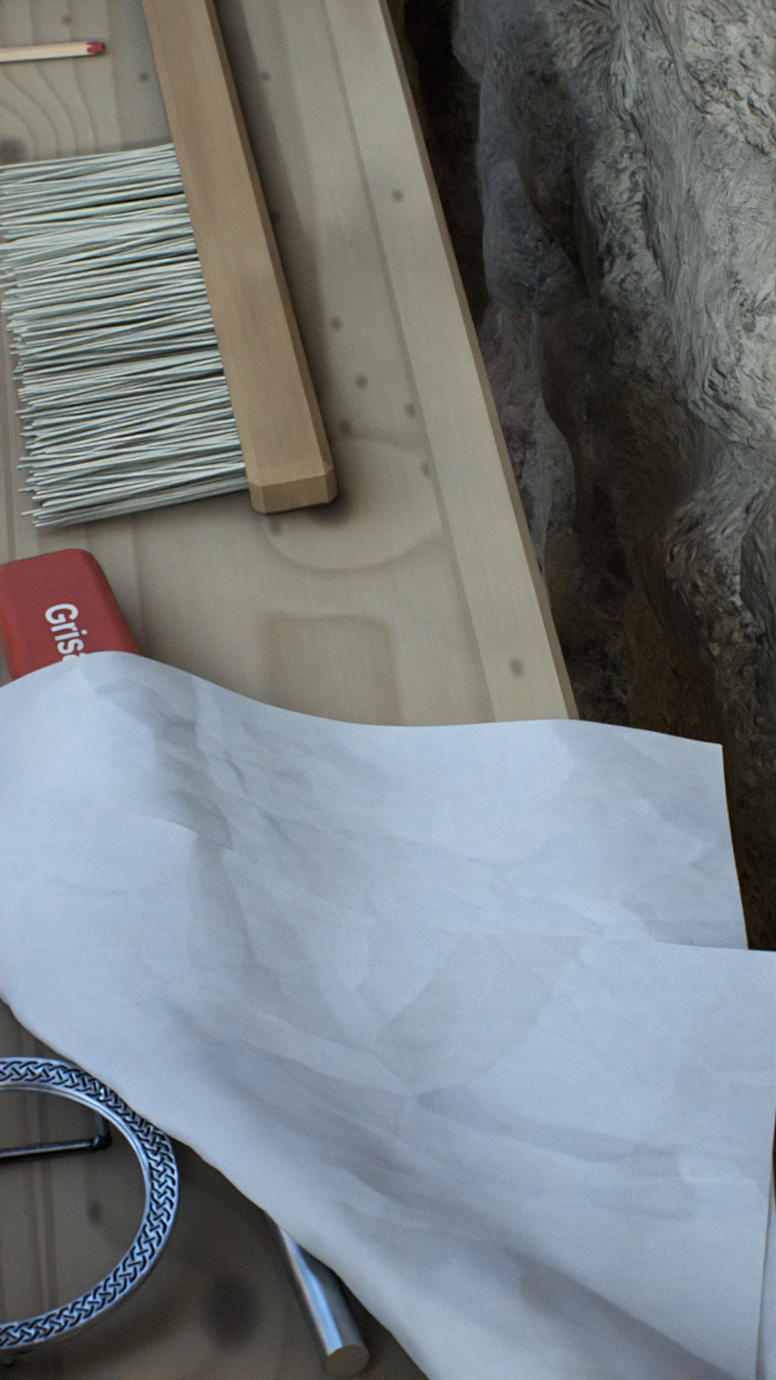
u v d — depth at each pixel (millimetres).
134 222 982
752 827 970
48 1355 657
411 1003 725
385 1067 706
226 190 983
